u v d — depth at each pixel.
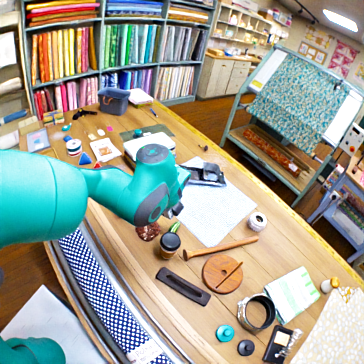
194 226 0.816
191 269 0.690
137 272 0.639
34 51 1.452
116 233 0.723
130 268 0.644
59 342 0.478
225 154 1.179
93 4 1.510
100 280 0.492
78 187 0.236
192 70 3.149
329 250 0.832
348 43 3.301
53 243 0.591
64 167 0.228
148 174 0.419
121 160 0.993
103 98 1.158
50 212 0.191
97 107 1.311
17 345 0.283
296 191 2.110
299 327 0.567
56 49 1.616
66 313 0.560
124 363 0.396
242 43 3.753
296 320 0.587
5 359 0.191
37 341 0.387
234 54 3.700
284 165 2.256
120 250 0.681
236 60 3.412
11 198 0.147
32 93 1.719
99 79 2.220
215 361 0.468
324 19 2.898
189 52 2.857
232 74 3.648
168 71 2.899
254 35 3.630
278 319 0.582
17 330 0.446
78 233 0.579
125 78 2.513
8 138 1.804
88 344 0.506
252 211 0.924
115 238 0.708
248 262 0.742
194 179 0.948
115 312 0.439
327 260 0.791
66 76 1.938
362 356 0.451
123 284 0.605
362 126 3.957
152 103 1.427
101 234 0.711
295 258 0.781
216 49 3.313
